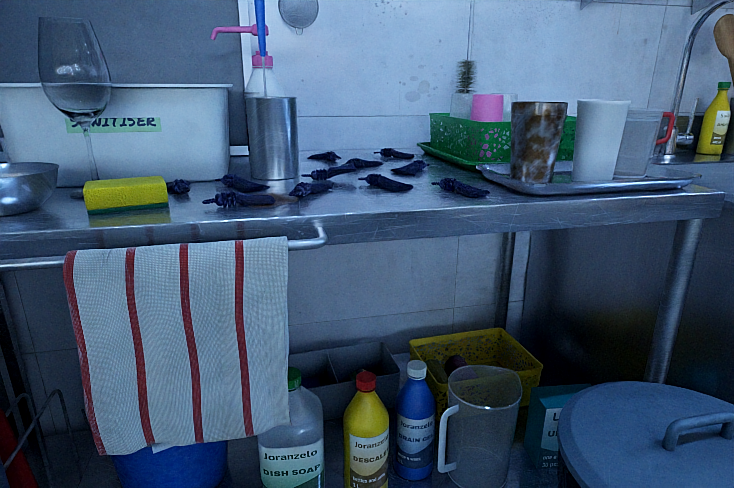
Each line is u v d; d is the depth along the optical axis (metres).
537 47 1.211
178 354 0.524
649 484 0.553
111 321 0.498
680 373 0.901
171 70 0.984
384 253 1.295
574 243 1.182
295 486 0.815
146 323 0.510
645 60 1.293
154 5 0.953
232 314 0.532
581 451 0.610
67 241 0.520
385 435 0.847
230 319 0.534
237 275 0.521
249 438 1.043
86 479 0.933
